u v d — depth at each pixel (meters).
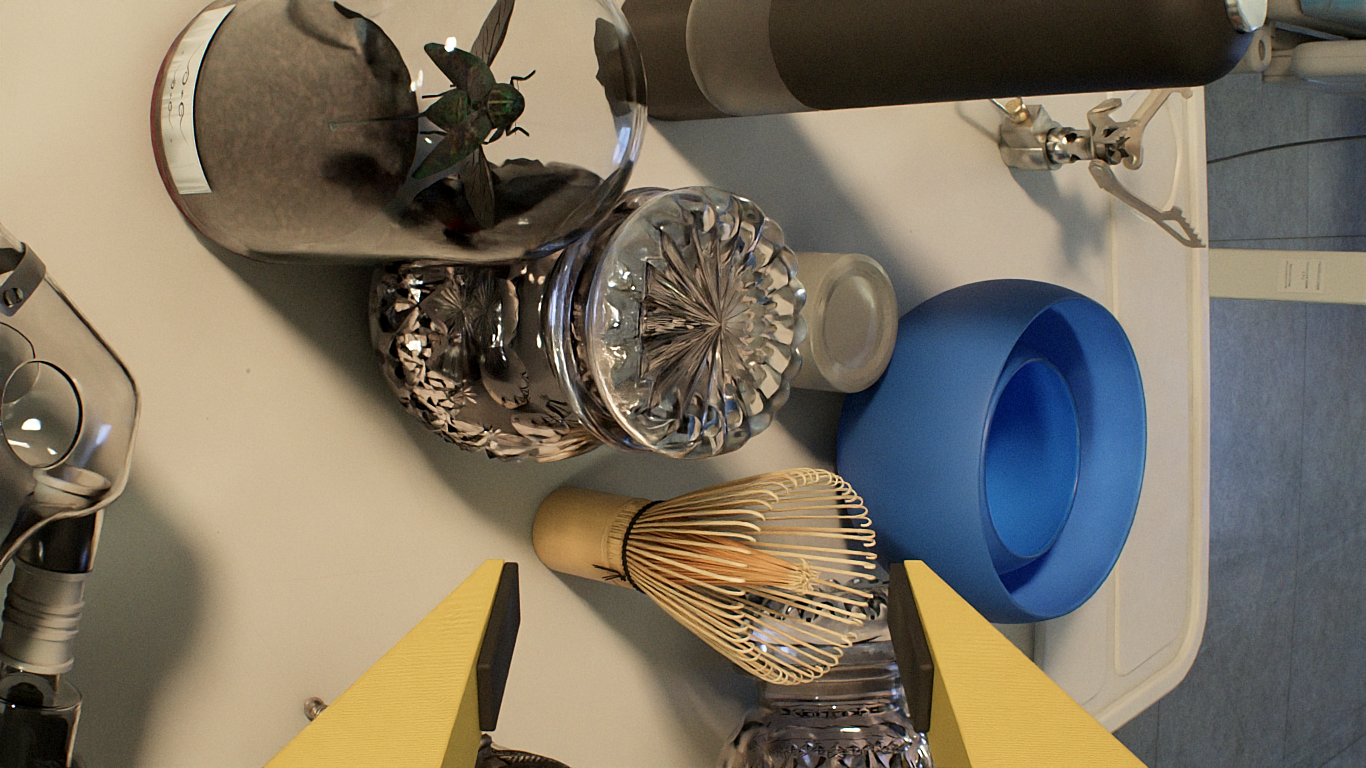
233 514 0.445
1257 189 2.918
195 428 0.435
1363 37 2.009
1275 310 3.006
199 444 0.436
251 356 0.446
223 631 0.444
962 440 0.555
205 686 0.441
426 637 0.199
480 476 0.507
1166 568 0.841
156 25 0.417
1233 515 2.928
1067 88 0.431
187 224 0.429
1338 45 1.751
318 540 0.466
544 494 0.527
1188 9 0.389
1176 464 0.840
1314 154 3.108
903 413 0.571
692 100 0.523
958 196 0.680
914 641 0.200
